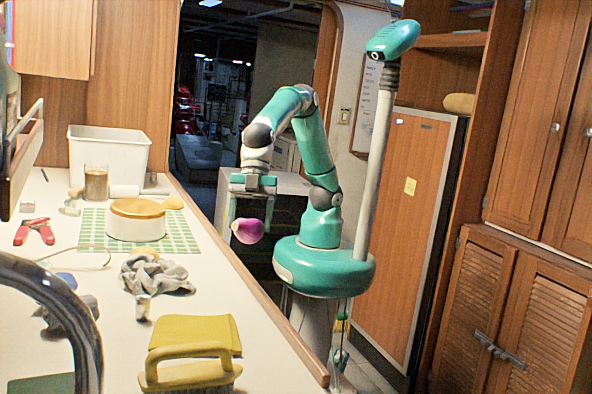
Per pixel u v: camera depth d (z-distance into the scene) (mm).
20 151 837
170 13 2292
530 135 2038
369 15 3092
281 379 878
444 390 2307
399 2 2873
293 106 1417
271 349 972
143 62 2300
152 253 1303
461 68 2775
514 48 2121
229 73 10258
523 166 2065
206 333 978
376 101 3243
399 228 2475
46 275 371
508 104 2146
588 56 1832
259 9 4161
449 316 2285
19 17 1743
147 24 2267
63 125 2241
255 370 895
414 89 2695
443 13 2647
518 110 2098
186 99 8178
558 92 1927
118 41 2240
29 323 948
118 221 1433
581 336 1604
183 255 1402
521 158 2076
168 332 963
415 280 2345
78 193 1789
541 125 1991
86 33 1833
